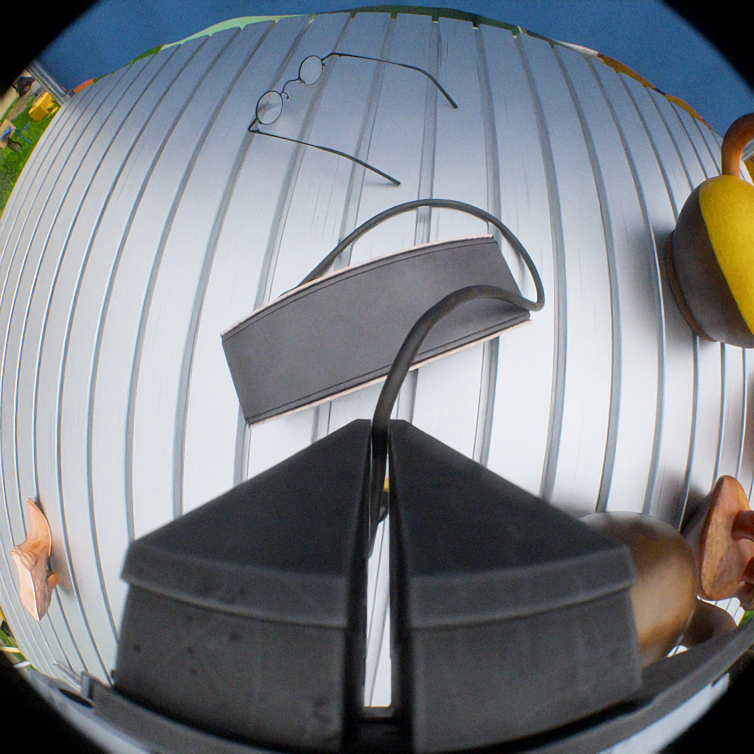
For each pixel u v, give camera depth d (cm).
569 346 22.9
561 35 25.2
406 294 16.4
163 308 23.6
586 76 25.7
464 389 22.7
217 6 24.0
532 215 23.8
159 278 23.8
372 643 22.3
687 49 14.3
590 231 23.6
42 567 19.4
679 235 19.6
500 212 23.9
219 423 22.8
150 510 22.2
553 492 22.0
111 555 21.9
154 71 27.0
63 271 24.3
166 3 18.6
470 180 24.1
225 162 24.7
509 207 23.9
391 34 27.6
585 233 23.6
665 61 19.9
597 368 22.7
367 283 16.4
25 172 26.8
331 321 16.4
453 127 24.6
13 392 23.3
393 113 24.8
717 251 15.2
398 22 26.6
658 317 23.6
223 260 23.8
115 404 23.0
